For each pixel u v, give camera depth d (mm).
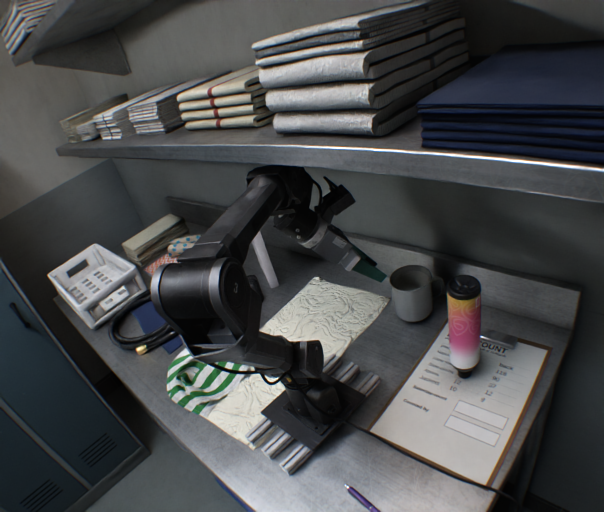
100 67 1289
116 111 932
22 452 1348
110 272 1453
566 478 957
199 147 652
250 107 611
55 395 1411
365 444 654
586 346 721
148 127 853
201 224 1584
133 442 1693
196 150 664
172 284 406
